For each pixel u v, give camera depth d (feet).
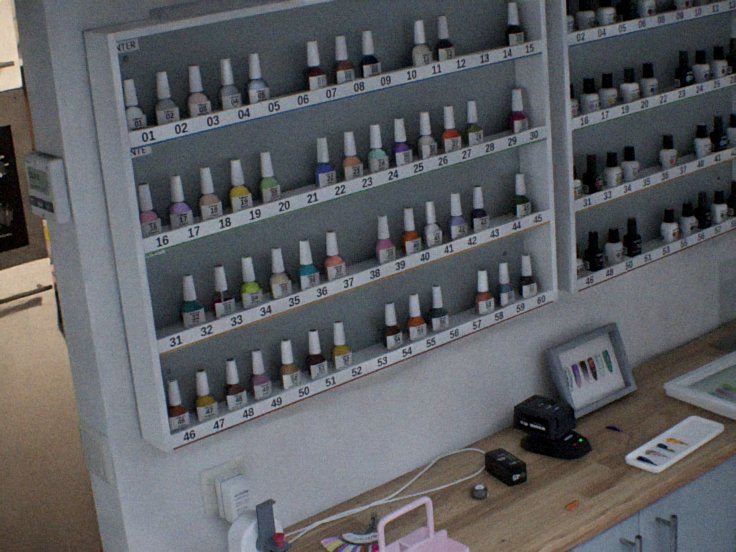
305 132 6.734
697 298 9.149
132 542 6.594
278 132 6.630
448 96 7.290
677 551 7.598
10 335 10.650
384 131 7.056
